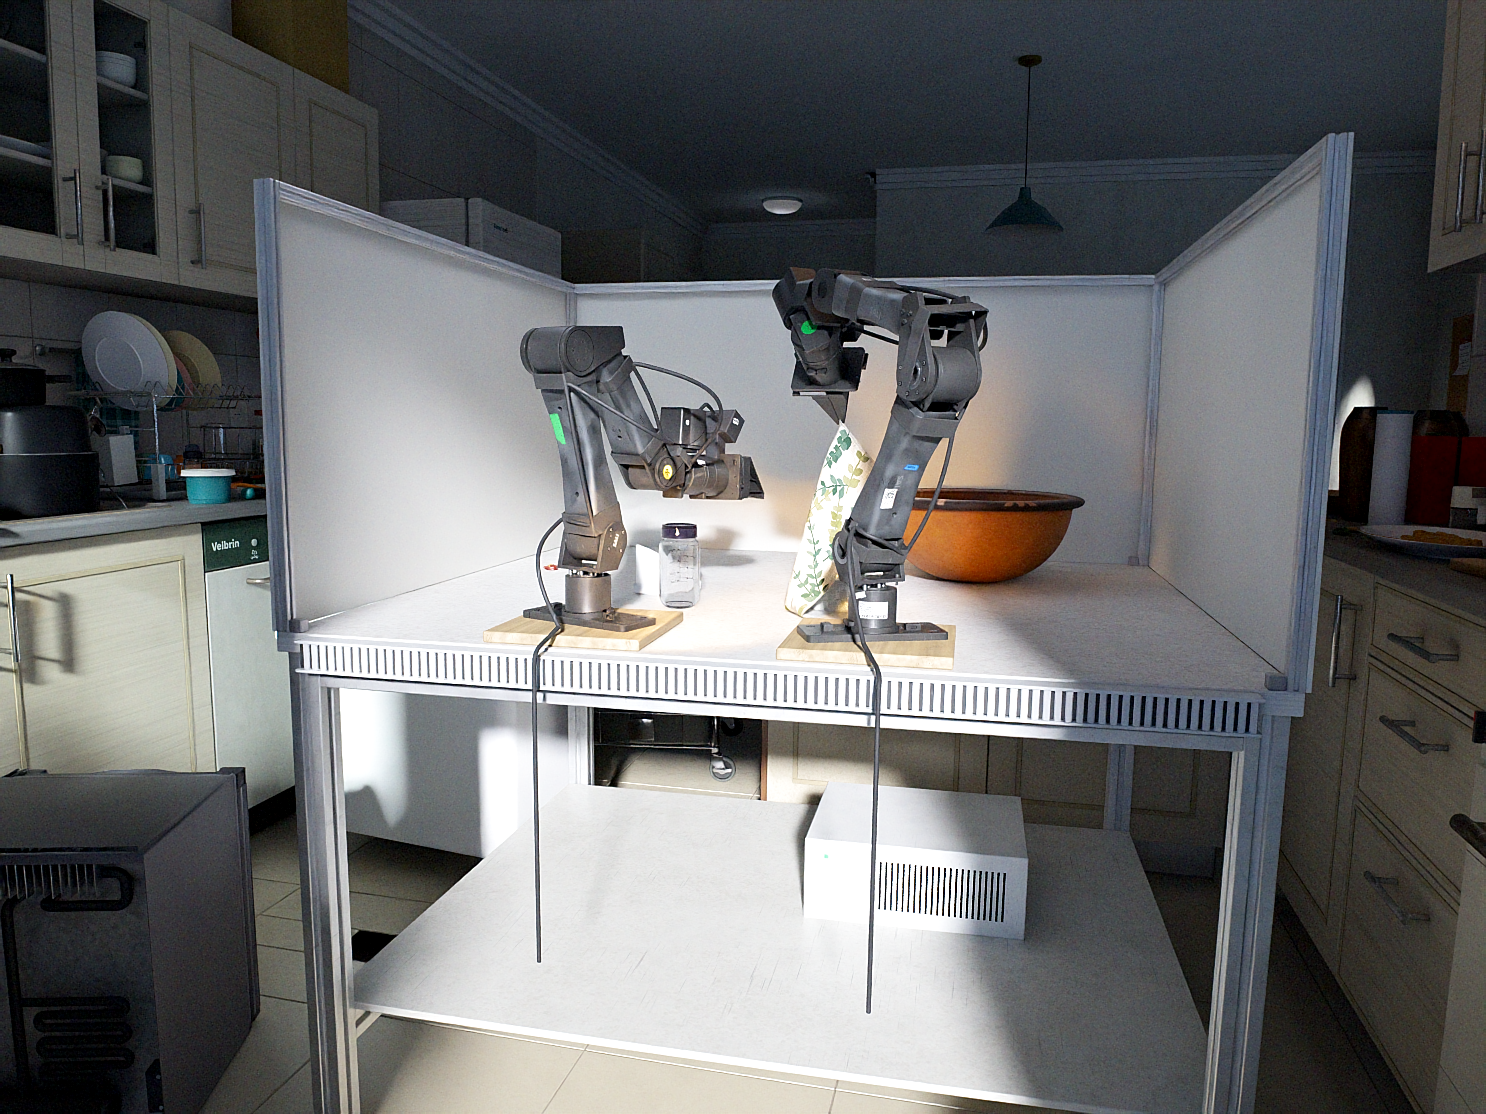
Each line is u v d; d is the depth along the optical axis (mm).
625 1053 1856
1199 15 4023
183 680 2446
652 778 3302
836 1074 1423
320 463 1543
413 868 2613
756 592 1843
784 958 1727
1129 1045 1486
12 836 1535
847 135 5832
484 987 1626
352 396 1617
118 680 2258
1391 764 1692
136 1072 1611
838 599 1649
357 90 3959
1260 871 1224
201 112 2748
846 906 1854
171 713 2413
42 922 1567
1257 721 1166
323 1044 1551
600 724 3276
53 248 2331
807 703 1275
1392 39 4211
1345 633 1944
